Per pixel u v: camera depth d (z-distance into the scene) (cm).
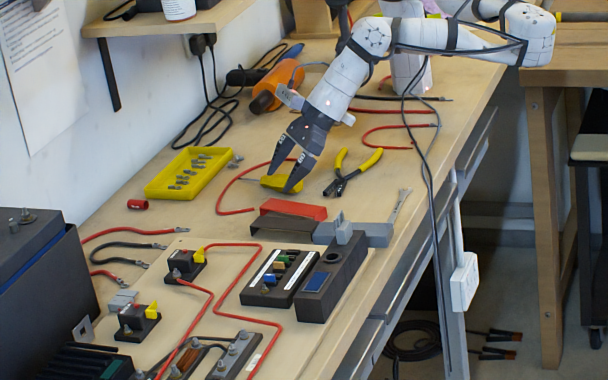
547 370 288.7
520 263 341.2
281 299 166.6
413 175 205.4
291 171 201.8
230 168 220.8
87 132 210.1
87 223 208.6
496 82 248.7
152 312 165.0
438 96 239.1
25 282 157.2
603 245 315.8
